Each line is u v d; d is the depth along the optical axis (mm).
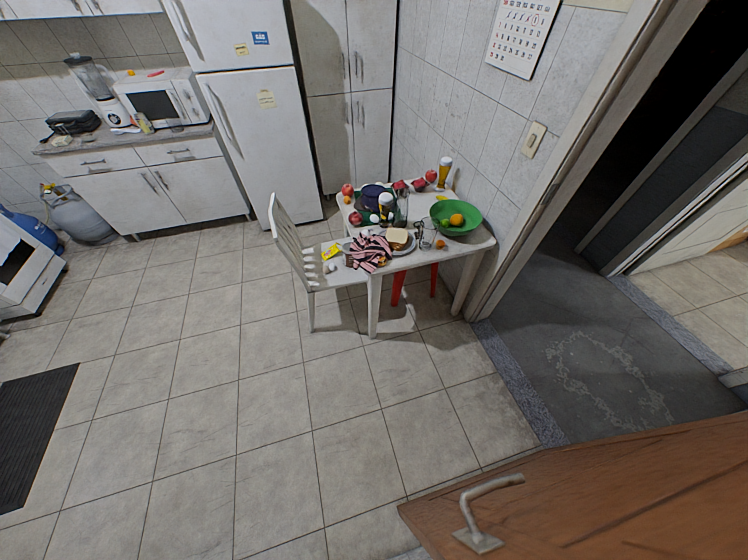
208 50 1408
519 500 563
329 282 1470
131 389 1541
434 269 1701
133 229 2222
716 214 1604
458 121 1398
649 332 1723
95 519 1181
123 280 2077
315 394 1508
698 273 2033
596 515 341
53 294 1998
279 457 1318
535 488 601
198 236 2399
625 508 331
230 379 1569
